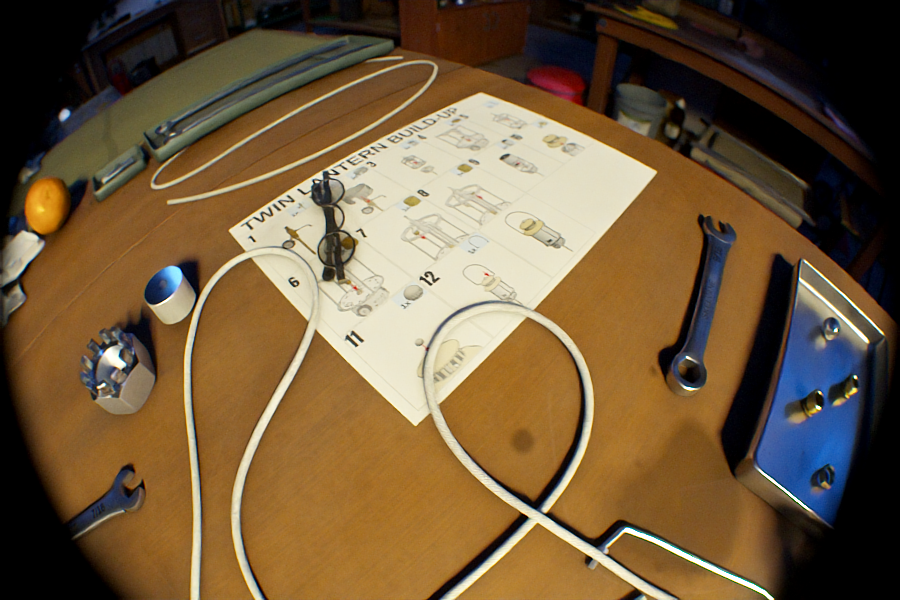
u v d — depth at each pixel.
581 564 0.143
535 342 0.216
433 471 0.174
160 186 0.321
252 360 0.209
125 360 0.171
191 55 3.295
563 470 0.172
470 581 0.137
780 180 1.238
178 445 0.174
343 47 0.538
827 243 1.342
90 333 0.216
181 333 0.219
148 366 0.192
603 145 0.343
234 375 0.203
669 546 0.139
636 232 0.270
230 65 0.562
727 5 1.276
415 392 0.198
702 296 0.225
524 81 2.435
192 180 0.326
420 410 0.192
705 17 1.281
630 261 0.253
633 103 1.383
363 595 0.136
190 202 0.304
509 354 0.212
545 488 0.167
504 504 0.163
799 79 1.038
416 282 0.242
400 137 0.347
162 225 0.287
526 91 0.416
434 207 0.284
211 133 0.387
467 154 0.327
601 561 0.136
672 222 0.279
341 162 0.324
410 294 0.236
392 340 0.217
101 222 0.300
